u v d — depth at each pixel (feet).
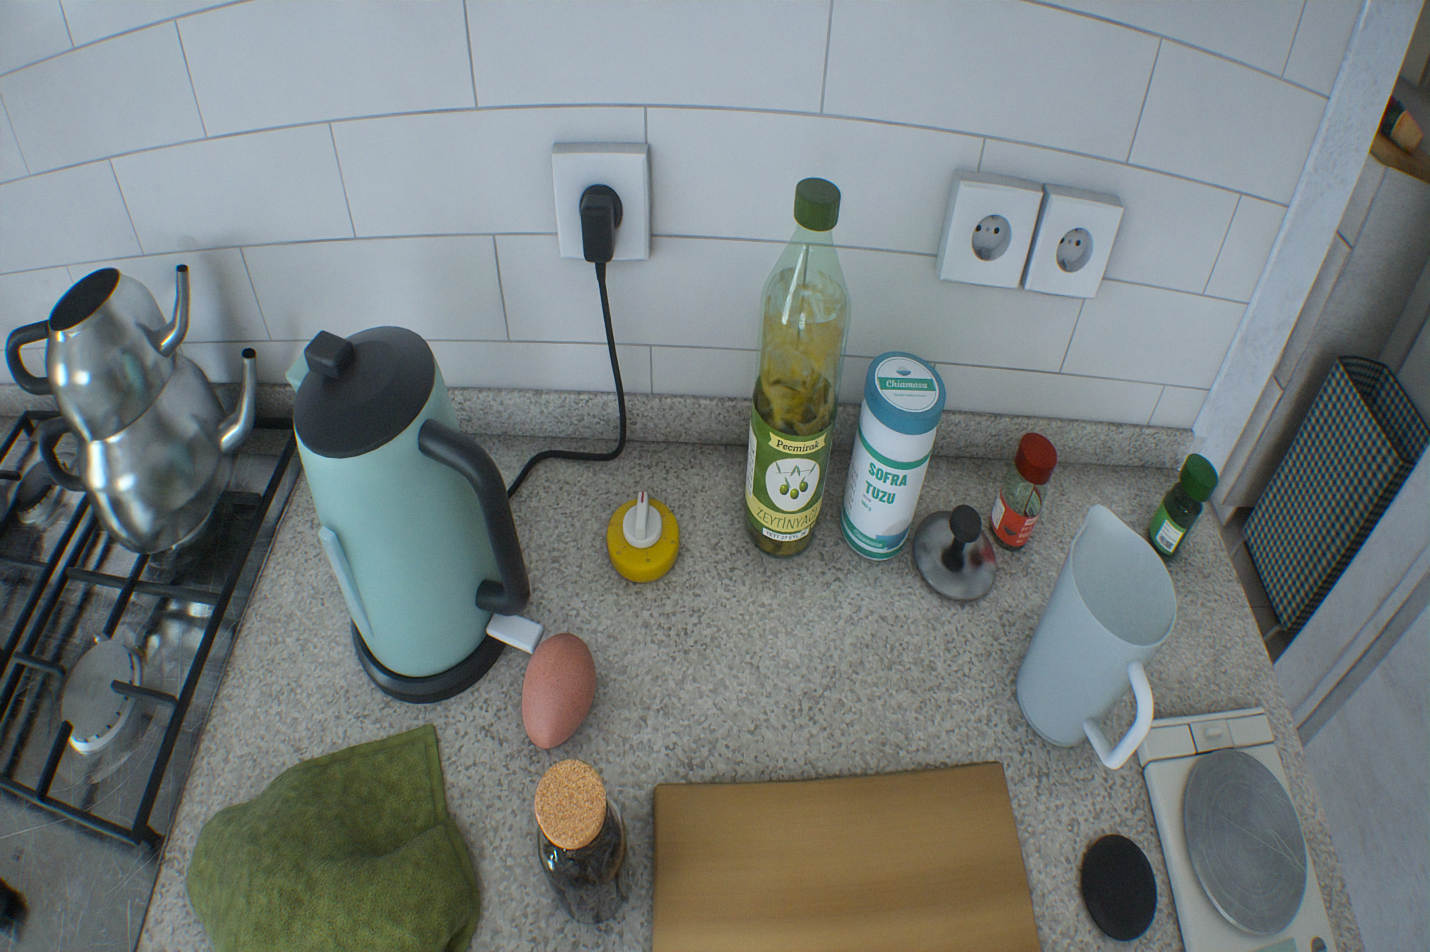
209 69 1.656
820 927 1.491
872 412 1.903
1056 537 2.256
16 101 1.615
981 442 2.418
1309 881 1.438
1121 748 1.497
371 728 1.786
